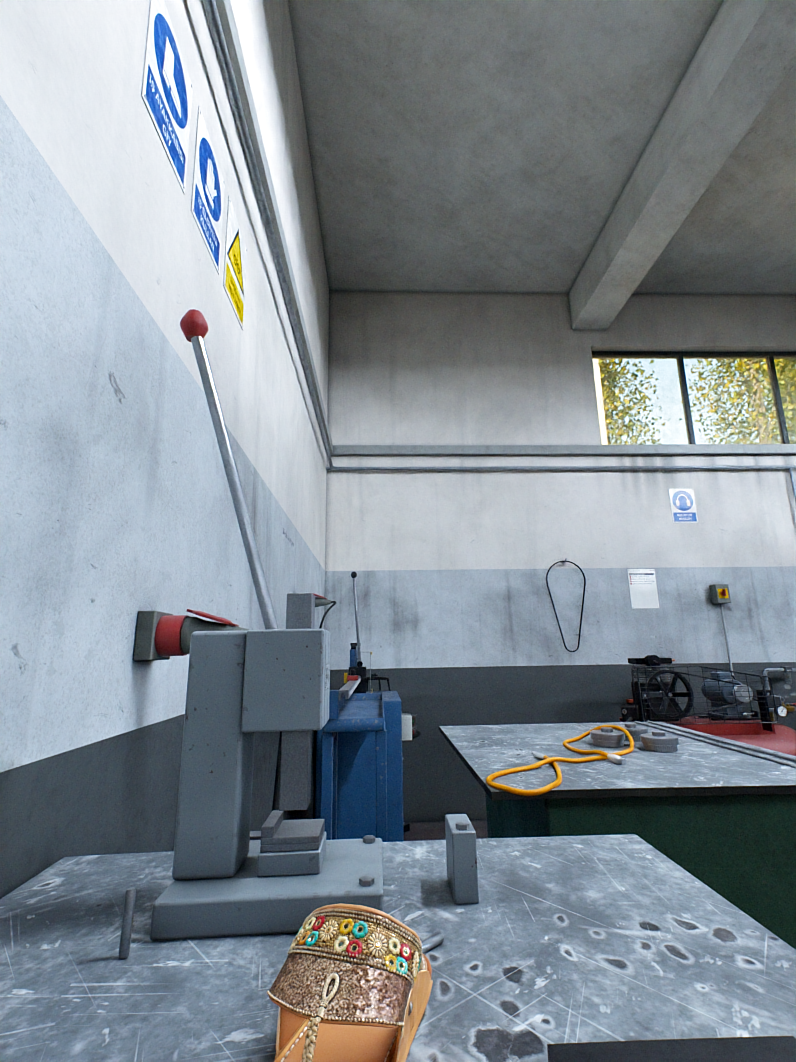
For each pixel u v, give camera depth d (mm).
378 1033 323
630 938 449
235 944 451
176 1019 362
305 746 550
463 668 3828
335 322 4421
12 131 603
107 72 817
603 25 2655
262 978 403
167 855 653
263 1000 378
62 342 687
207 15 1191
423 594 3937
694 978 396
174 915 463
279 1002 294
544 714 3782
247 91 1489
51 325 665
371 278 4355
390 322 4445
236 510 675
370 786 2324
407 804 3607
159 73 1006
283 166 2335
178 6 1118
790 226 3935
